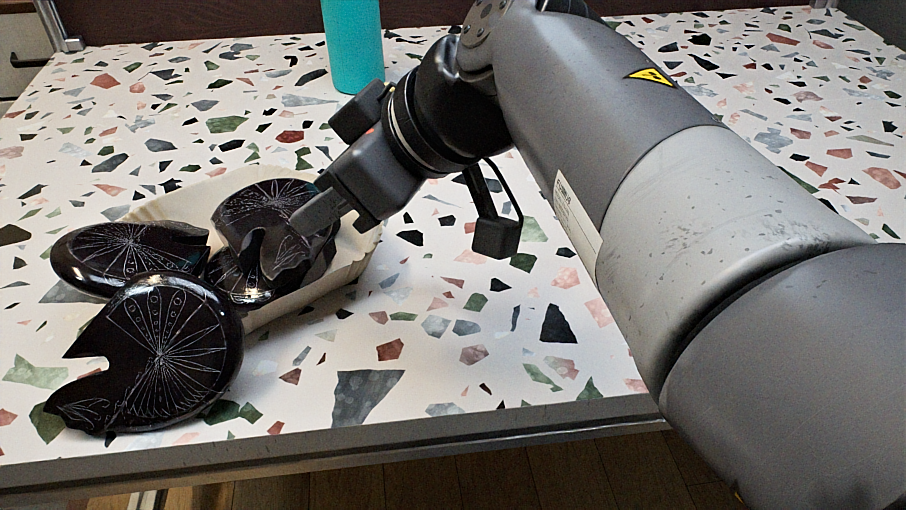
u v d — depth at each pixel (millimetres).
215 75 904
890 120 796
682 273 174
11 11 1001
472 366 510
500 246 407
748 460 135
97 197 686
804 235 163
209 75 904
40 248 623
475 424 488
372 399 487
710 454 148
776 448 128
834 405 120
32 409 482
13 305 565
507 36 307
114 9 953
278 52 961
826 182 697
